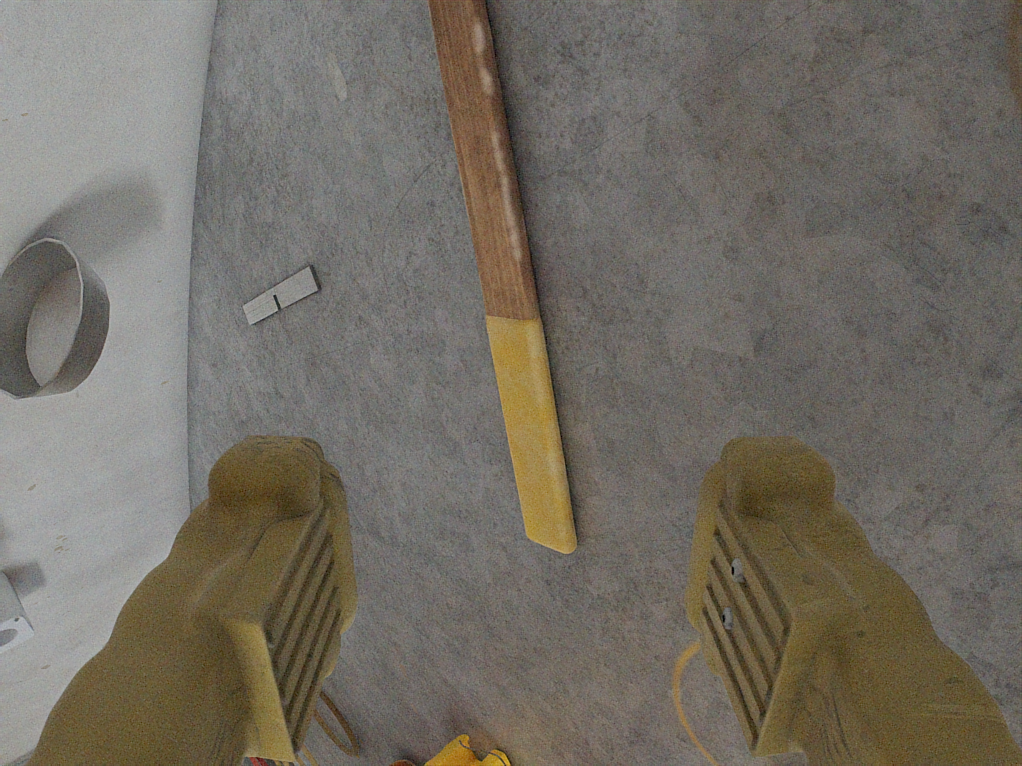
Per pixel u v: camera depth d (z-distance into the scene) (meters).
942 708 0.065
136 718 0.065
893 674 0.071
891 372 0.159
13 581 0.607
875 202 0.147
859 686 0.072
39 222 0.352
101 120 0.332
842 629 0.080
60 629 0.760
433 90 0.236
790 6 0.142
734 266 0.181
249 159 0.350
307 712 0.093
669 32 0.167
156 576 0.089
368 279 0.308
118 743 0.062
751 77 0.157
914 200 0.140
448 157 0.243
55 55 0.282
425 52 0.231
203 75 0.357
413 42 0.233
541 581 0.300
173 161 0.392
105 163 0.357
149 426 0.588
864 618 0.081
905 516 0.169
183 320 0.515
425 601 0.390
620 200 0.199
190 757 0.067
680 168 0.181
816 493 0.101
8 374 0.344
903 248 0.146
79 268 0.326
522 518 0.292
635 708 0.287
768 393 0.188
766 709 0.086
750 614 0.093
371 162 0.276
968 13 0.114
